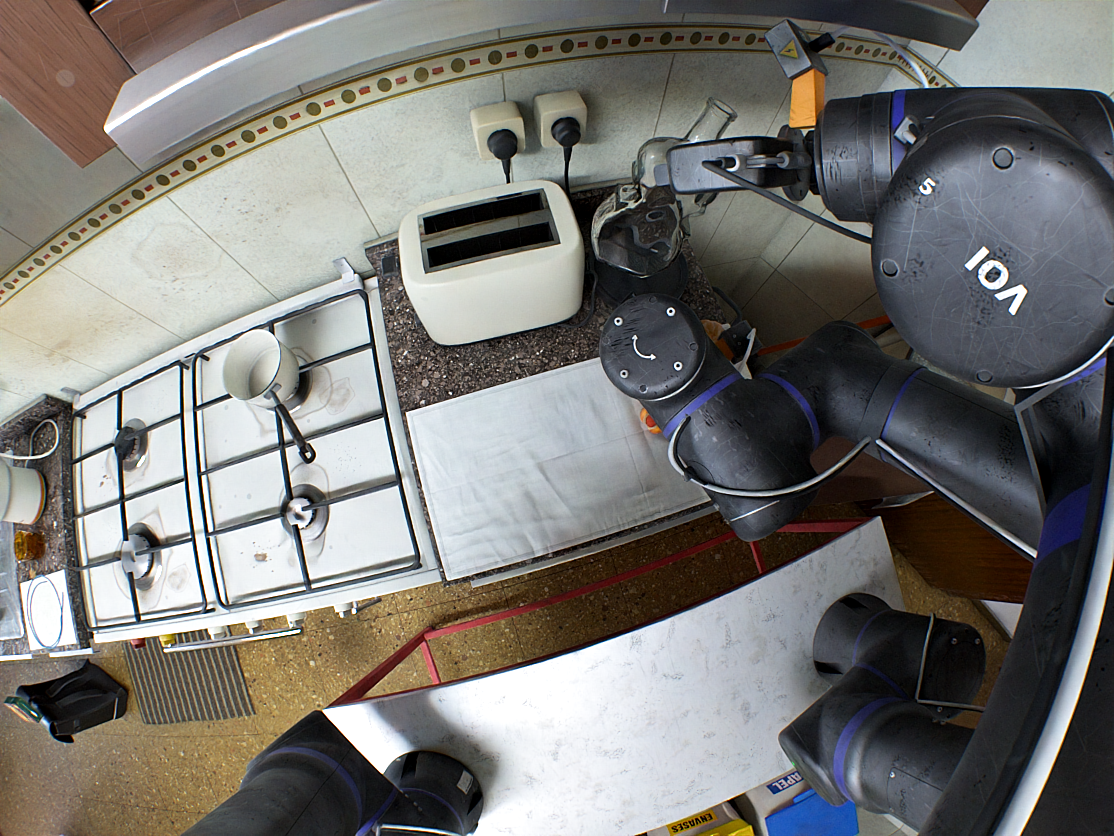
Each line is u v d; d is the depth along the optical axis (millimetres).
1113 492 58
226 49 104
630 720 682
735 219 970
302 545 688
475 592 1476
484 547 649
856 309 1058
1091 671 59
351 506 706
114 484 705
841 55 500
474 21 126
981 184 86
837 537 776
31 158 269
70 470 672
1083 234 68
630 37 452
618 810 636
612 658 710
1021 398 123
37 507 615
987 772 69
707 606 731
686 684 697
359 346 728
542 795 645
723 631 719
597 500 666
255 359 716
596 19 419
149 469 714
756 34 462
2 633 555
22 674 1254
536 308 650
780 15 139
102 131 118
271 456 725
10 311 424
